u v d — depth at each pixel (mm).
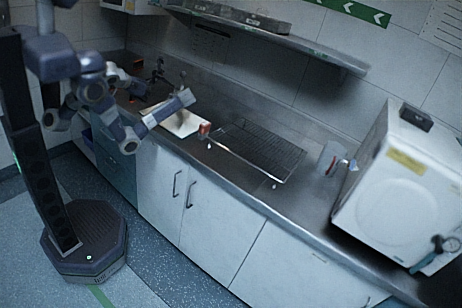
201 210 1108
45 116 776
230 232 1043
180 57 1668
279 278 972
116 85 829
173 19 1569
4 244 1177
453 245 562
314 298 893
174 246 1551
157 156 1155
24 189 1558
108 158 1550
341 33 1016
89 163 1976
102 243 1189
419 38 820
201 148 1020
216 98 1475
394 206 604
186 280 1372
